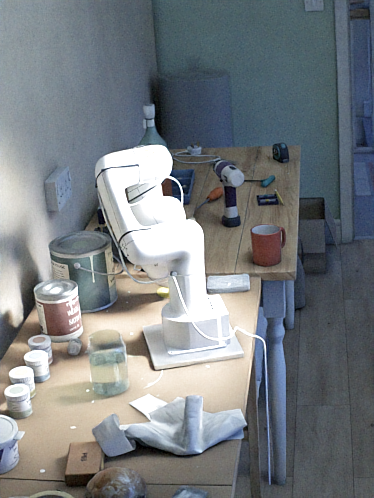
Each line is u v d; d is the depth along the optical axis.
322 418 3.085
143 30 3.978
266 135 4.379
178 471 1.610
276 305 2.507
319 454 2.889
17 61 2.273
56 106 2.623
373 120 5.798
